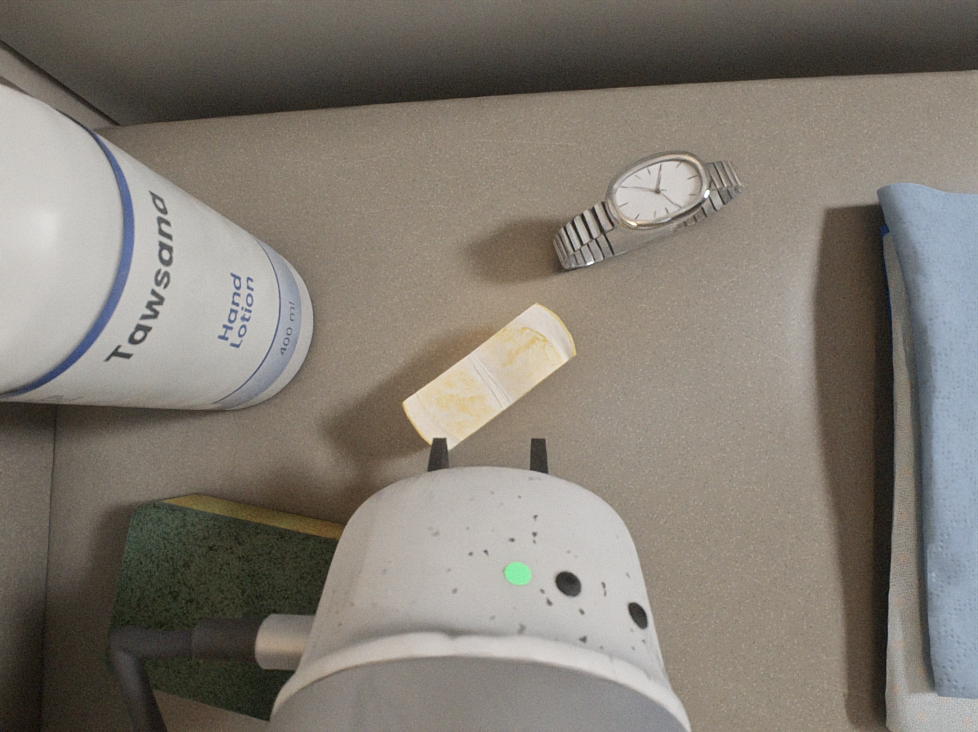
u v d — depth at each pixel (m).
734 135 0.222
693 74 0.255
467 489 0.123
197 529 0.197
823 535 0.203
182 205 0.152
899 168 0.214
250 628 0.118
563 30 0.226
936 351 0.181
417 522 0.117
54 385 0.128
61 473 0.240
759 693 0.200
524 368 0.191
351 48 0.236
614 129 0.228
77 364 0.126
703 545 0.208
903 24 0.219
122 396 0.153
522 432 0.220
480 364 0.193
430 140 0.237
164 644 0.118
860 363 0.208
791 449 0.208
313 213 0.239
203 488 0.232
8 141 0.107
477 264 0.229
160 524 0.199
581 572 0.109
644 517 0.211
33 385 0.123
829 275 0.213
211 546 0.196
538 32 0.227
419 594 0.102
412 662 0.079
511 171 0.231
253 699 0.189
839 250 0.213
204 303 0.155
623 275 0.222
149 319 0.137
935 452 0.180
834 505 0.204
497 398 0.193
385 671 0.079
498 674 0.076
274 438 0.231
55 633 0.233
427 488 0.126
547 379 0.221
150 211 0.134
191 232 0.150
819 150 0.218
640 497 0.212
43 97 0.251
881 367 0.207
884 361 0.207
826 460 0.206
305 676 0.087
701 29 0.225
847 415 0.207
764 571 0.204
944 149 0.213
